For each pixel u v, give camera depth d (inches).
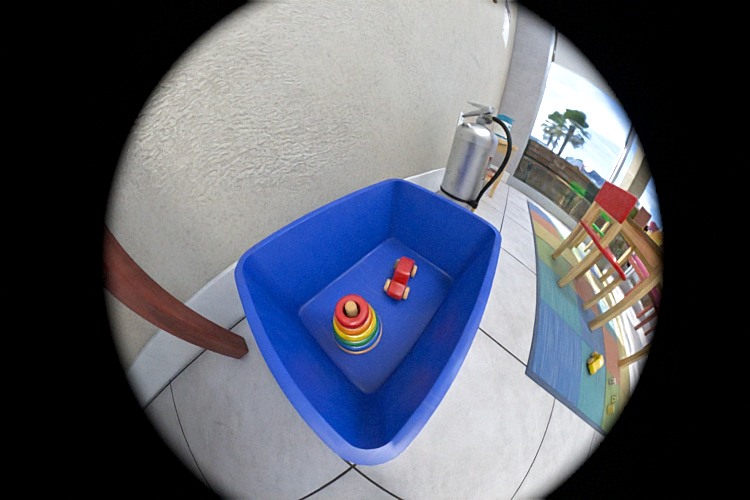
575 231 15.66
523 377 9.14
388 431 3.53
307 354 7.26
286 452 4.87
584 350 8.63
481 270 8.97
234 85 2.92
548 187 73.78
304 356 6.63
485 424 6.97
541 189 79.49
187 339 4.08
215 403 5.22
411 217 16.77
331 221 11.56
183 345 5.79
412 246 18.88
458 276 15.58
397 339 12.20
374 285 15.59
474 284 8.59
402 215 17.50
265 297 7.71
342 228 12.92
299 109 6.99
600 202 8.75
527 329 12.59
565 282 15.56
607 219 16.80
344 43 4.77
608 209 6.92
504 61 17.08
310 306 13.40
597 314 12.00
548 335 11.52
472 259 13.52
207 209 5.89
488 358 10.99
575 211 61.65
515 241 23.83
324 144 10.31
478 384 9.50
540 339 11.37
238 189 7.19
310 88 6.34
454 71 12.57
